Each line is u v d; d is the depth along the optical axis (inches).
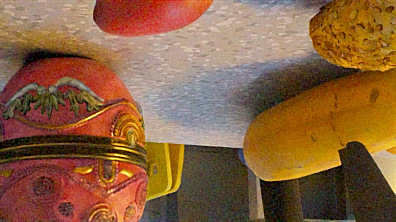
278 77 11.40
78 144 9.31
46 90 9.44
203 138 15.62
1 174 9.44
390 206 3.15
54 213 9.27
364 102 10.51
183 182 75.33
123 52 9.99
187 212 75.04
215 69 10.89
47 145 9.25
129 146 9.80
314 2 8.47
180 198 74.92
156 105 12.82
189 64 10.62
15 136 9.41
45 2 8.19
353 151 3.47
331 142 10.88
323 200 82.65
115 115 9.70
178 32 9.31
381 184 3.26
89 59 10.12
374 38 7.46
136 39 9.51
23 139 9.34
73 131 9.34
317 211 82.08
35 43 9.50
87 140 9.37
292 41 9.78
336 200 79.69
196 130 14.85
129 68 10.70
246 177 78.69
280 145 11.59
